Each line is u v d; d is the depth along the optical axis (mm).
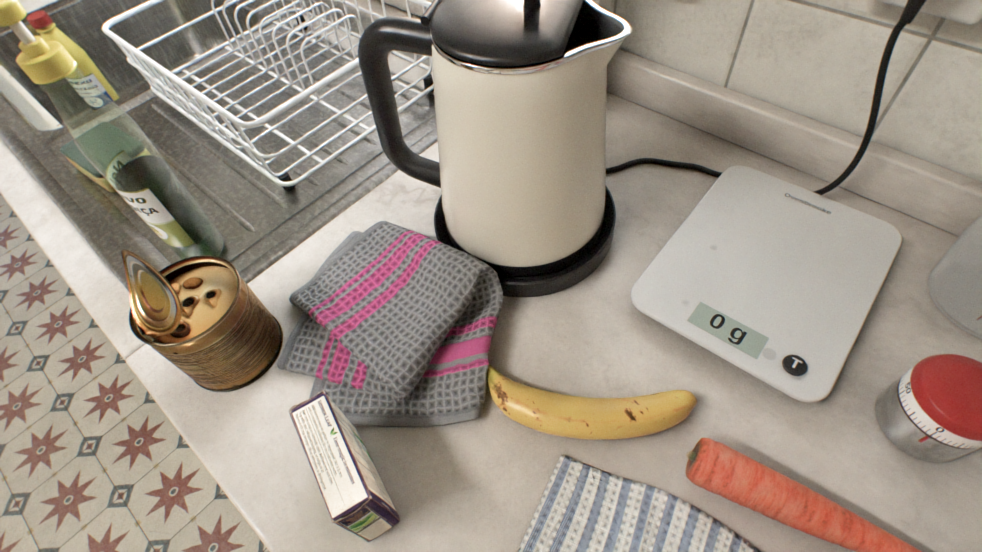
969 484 354
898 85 450
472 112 351
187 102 590
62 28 938
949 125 443
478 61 321
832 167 515
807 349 403
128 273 385
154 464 1341
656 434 392
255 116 644
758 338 412
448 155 403
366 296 460
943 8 372
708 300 437
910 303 440
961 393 330
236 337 404
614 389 415
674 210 523
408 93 686
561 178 390
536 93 333
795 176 538
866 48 448
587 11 369
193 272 430
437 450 397
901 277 456
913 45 424
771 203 495
